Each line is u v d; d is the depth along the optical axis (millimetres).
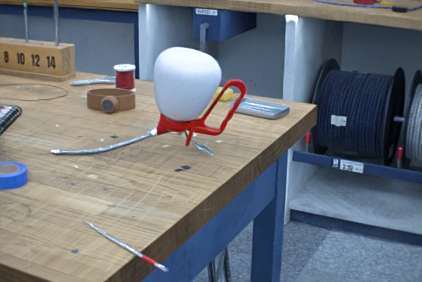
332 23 2920
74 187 922
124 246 760
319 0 2502
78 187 922
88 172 973
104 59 3726
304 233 2678
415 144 2550
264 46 3306
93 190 913
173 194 905
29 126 1166
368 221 2614
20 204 865
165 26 2900
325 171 3070
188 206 870
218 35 2591
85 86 1416
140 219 833
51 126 1167
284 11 2437
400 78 2703
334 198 2792
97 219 831
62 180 944
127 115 1229
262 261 1363
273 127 1172
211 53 3356
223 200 952
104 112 1245
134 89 1382
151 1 2671
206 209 904
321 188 2889
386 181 2960
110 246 766
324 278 2350
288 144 1178
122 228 809
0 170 940
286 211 2733
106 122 1190
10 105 1224
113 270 716
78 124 1178
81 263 727
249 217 1194
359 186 2909
